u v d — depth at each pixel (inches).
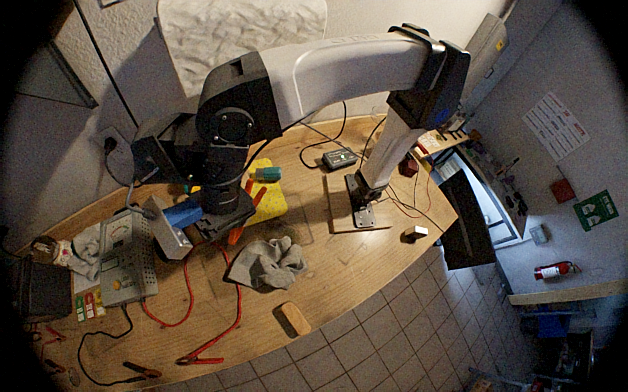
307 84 4.33
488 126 48.67
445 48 3.88
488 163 48.71
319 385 32.00
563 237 28.05
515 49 21.55
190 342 10.62
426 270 54.60
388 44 3.94
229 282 14.54
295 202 20.13
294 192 20.75
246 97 3.79
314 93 4.74
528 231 42.64
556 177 28.70
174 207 6.41
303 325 12.86
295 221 19.01
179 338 10.47
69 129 5.27
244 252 14.96
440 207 24.21
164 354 9.09
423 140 32.62
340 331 41.22
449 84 4.90
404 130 8.68
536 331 36.43
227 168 6.23
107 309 8.79
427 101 6.41
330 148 25.50
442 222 22.83
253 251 15.15
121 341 7.85
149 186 15.79
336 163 21.94
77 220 10.19
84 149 7.41
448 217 23.57
